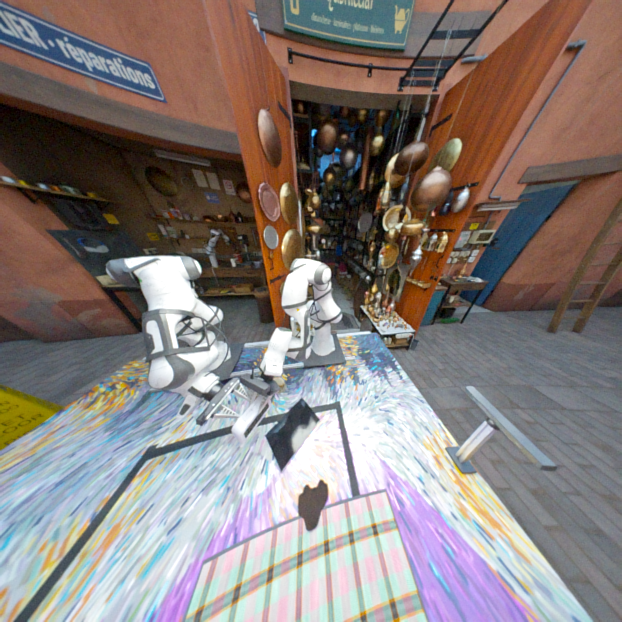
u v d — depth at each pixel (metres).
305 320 0.662
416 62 1.499
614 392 1.952
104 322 2.380
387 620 0.449
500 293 3.212
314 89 1.610
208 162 2.430
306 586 0.467
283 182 1.634
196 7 1.393
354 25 1.471
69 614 0.488
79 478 0.652
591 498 1.268
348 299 3.696
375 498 0.565
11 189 1.812
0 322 2.339
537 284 3.103
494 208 2.167
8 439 1.230
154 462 0.655
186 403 0.558
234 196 2.909
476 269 3.547
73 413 0.829
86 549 0.543
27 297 2.148
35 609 0.501
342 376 0.943
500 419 0.509
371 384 0.903
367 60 1.563
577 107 1.986
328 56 1.522
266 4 1.402
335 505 0.550
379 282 2.852
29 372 2.030
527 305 3.343
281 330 0.648
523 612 0.485
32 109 1.634
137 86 1.499
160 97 1.522
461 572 0.501
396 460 0.642
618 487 1.340
